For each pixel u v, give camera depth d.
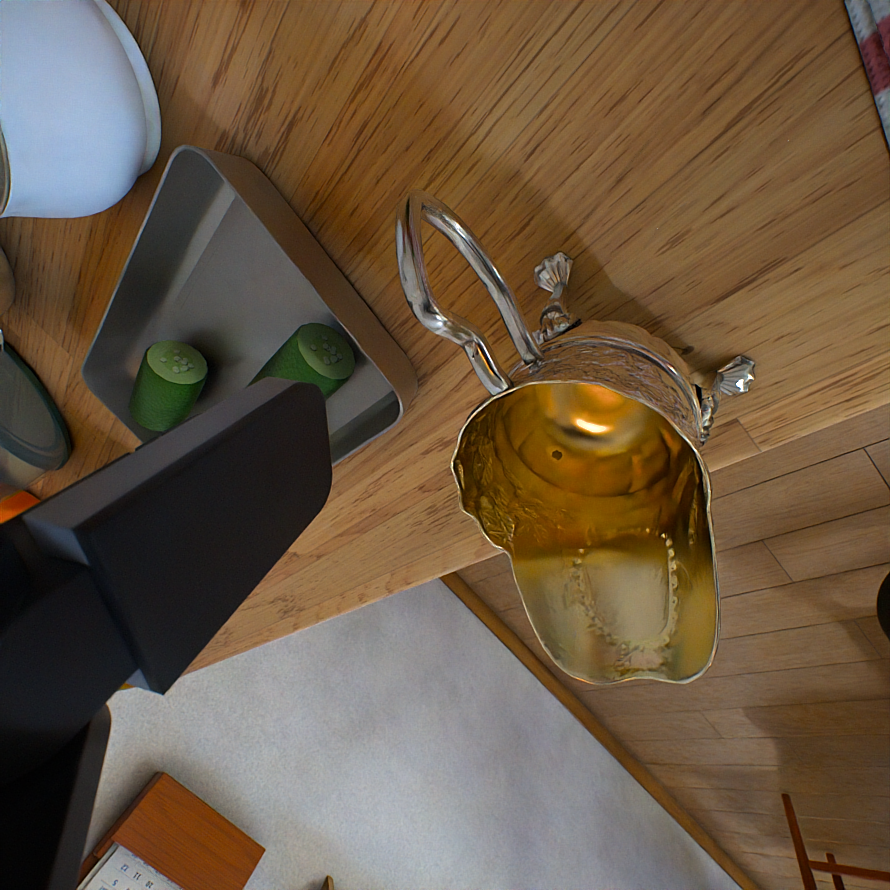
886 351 0.150
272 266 0.222
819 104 0.126
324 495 0.075
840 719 1.340
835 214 0.137
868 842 1.595
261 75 0.178
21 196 0.170
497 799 1.385
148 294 0.252
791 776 1.561
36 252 0.287
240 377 0.275
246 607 0.462
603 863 1.548
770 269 0.150
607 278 0.170
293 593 0.406
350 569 0.348
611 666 0.129
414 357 0.222
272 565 0.064
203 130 0.200
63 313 0.311
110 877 0.796
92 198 0.191
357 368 0.237
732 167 0.140
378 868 1.097
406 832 1.173
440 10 0.146
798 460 0.989
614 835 1.632
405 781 1.226
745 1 0.121
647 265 0.163
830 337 0.154
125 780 0.877
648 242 0.159
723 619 1.304
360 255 0.204
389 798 1.181
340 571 0.355
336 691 1.206
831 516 1.027
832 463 0.966
